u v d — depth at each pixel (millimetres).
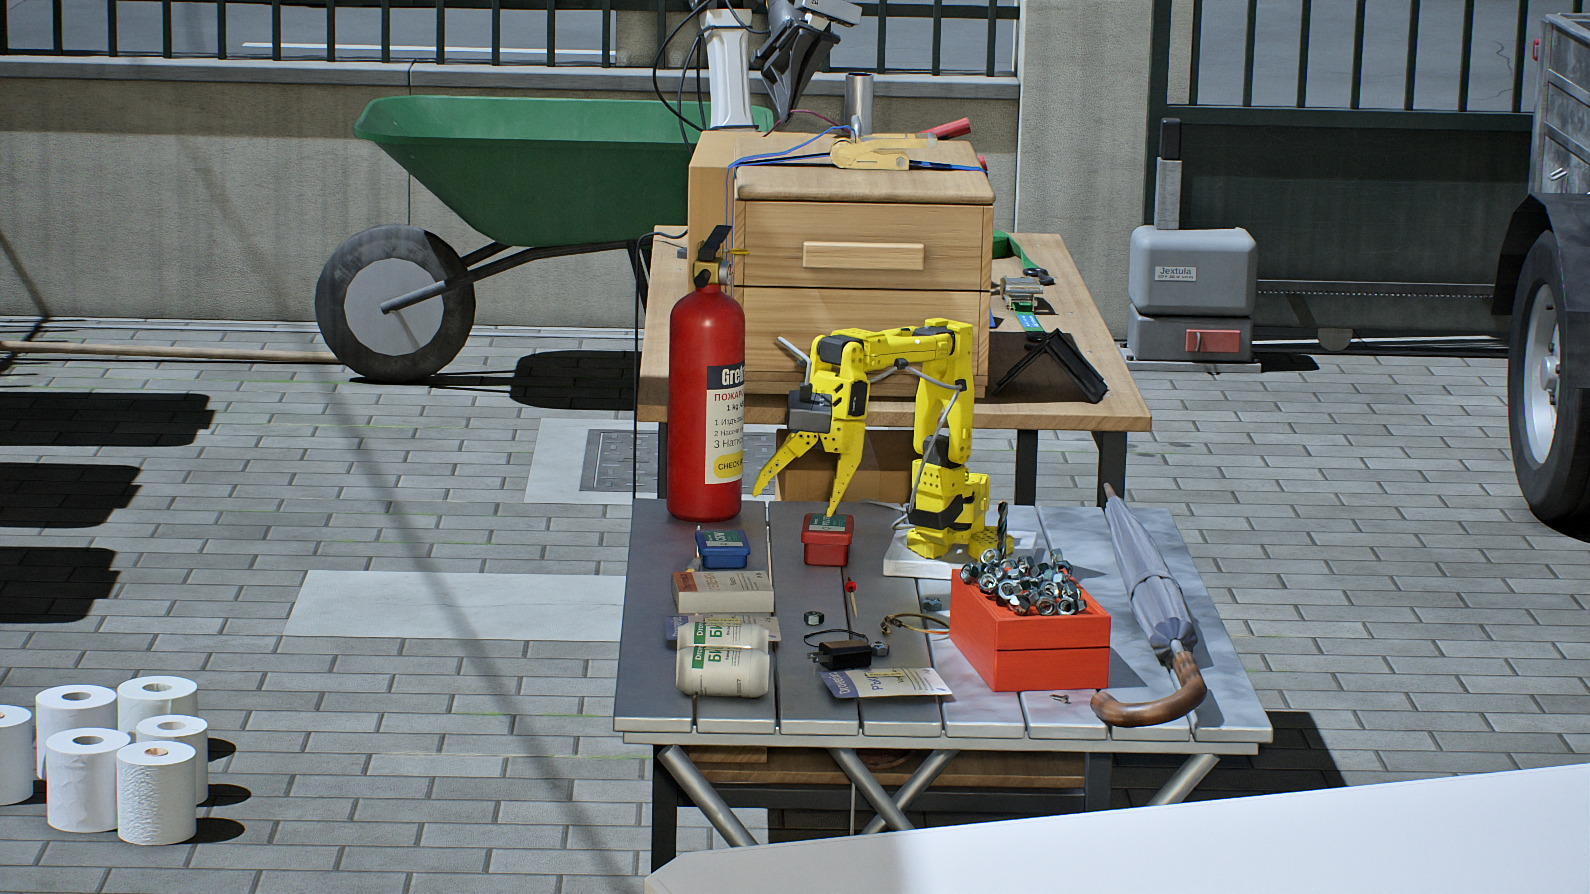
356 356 7800
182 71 8285
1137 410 4308
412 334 7790
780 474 5324
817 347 3631
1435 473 7283
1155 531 4002
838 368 4306
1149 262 8103
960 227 4270
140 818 4991
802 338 4297
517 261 7634
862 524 3999
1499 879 2597
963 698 3390
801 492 5208
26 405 7548
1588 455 6686
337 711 5600
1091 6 8281
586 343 8290
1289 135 8277
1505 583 6492
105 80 8301
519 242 7606
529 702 5669
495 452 7254
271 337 8267
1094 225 8397
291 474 7038
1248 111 8248
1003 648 3402
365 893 4840
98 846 4990
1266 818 2712
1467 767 5474
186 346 8150
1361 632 6165
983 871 2586
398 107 7954
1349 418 7743
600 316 8451
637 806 5207
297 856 4971
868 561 3850
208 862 4940
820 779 4433
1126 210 8391
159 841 4998
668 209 7550
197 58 8378
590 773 5344
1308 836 2675
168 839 5002
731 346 3948
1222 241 8106
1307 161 8291
